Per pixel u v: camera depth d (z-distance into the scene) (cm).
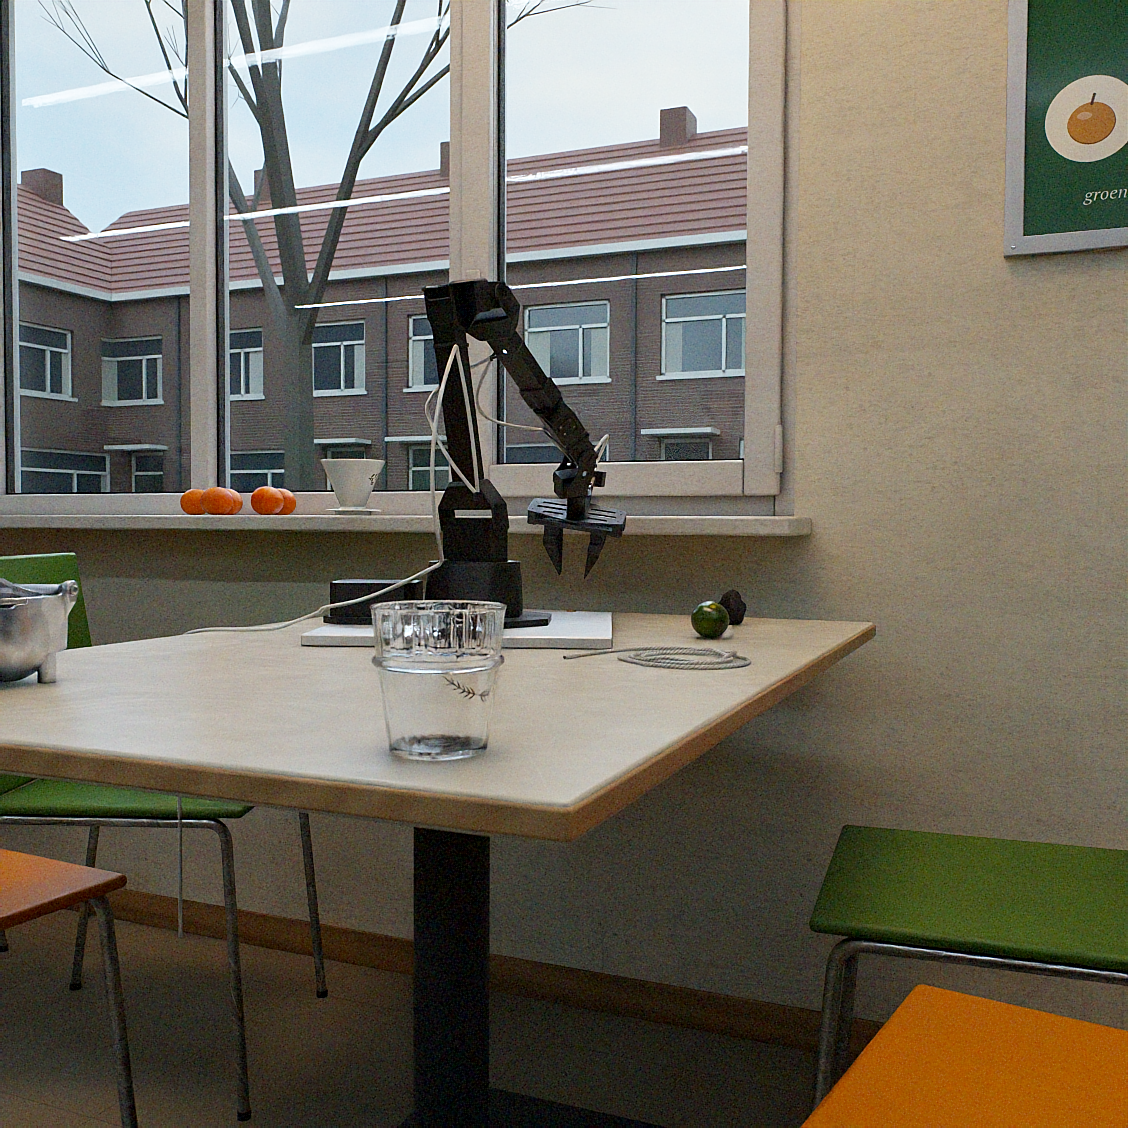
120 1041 135.2
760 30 191.5
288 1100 171.1
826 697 185.5
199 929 239.1
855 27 180.3
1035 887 131.3
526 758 70.2
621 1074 179.7
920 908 123.9
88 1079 177.3
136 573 243.9
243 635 145.0
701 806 194.7
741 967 192.8
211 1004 205.0
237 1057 165.5
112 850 249.3
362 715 85.5
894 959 182.5
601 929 202.9
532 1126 160.8
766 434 193.3
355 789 64.3
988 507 174.6
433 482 134.6
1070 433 169.7
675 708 89.5
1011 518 173.3
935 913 122.3
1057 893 129.2
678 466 199.8
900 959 182.1
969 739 176.8
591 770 66.9
